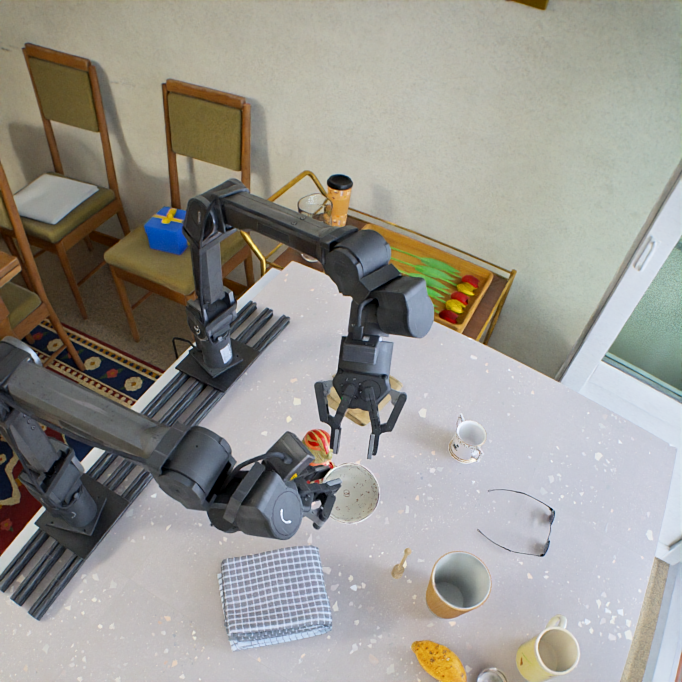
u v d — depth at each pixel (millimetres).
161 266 1734
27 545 906
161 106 1679
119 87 1683
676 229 969
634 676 1655
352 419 1103
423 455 1077
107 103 1765
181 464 531
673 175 930
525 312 1704
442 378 1178
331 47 1274
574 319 1622
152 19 1422
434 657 843
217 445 554
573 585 966
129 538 950
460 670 837
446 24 1106
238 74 1459
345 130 1472
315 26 1245
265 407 1106
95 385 2056
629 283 1126
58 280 2356
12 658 830
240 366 1120
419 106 1307
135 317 2254
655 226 989
